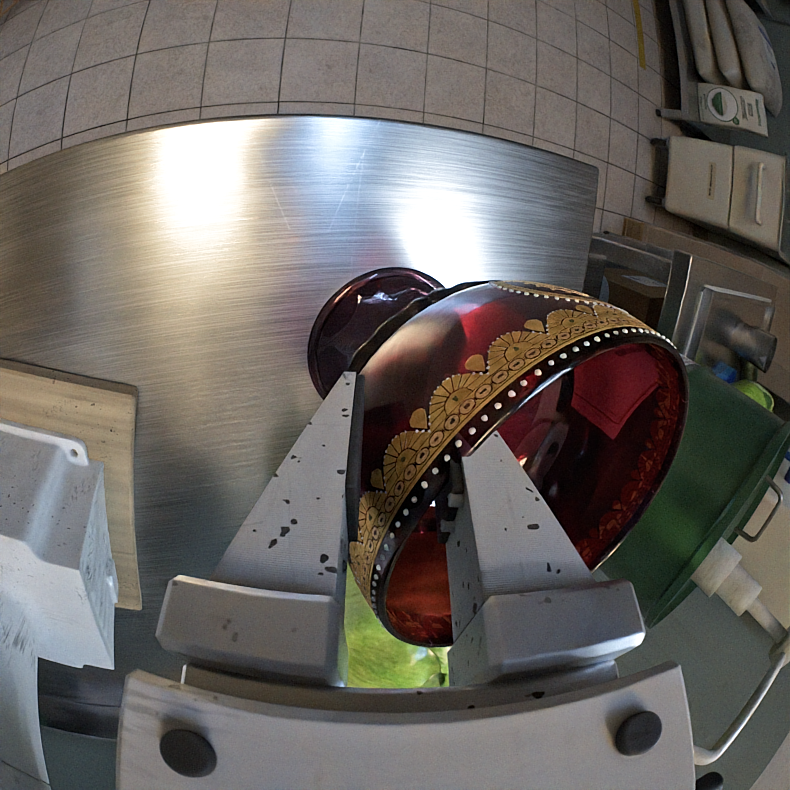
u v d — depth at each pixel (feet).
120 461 0.572
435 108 3.041
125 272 0.486
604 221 4.380
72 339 0.486
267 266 0.578
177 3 1.622
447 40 2.682
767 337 1.897
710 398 1.033
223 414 0.662
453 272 0.707
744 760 0.587
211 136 0.446
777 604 1.235
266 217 0.541
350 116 0.510
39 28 0.922
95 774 0.632
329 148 0.523
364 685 0.524
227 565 0.171
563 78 3.220
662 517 0.970
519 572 0.180
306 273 0.608
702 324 1.801
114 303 0.498
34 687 0.247
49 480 0.424
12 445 0.416
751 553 1.517
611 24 2.904
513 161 0.639
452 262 0.696
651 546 0.987
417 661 0.502
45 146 1.791
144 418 0.602
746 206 2.880
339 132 0.515
